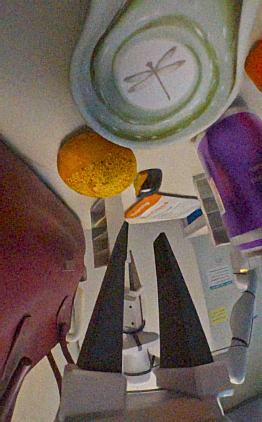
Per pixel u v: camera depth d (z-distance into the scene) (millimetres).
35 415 264
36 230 108
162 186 220
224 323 1221
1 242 74
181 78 73
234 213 89
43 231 118
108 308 57
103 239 236
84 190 130
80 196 211
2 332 70
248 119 84
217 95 77
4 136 96
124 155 117
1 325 68
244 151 82
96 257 224
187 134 102
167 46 55
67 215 207
